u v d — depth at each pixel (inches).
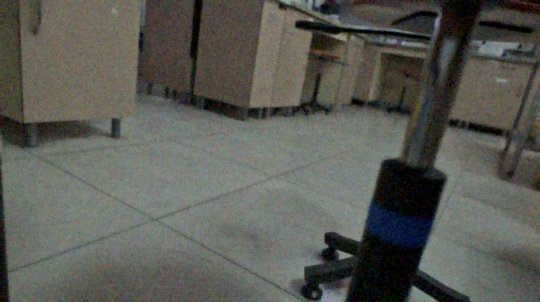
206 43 99.22
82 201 37.33
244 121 97.26
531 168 99.75
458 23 9.39
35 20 44.79
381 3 20.78
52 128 61.14
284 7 96.46
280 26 96.22
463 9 9.29
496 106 164.50
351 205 49.03
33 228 31.05
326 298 28.31
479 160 98.51
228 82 97.18
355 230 41.44
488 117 166.88
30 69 45.90
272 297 27.34
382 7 21.70
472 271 36.52
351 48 142.71
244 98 95.11
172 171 50.42
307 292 27.91
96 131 63.81
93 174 44.74
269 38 93.55
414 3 19.26
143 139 63.79
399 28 29.22
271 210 43.02
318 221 42.17
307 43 111.39
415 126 10.41
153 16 108.83
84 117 53.87
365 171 67.53
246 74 93.54
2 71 47.93
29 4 43.76
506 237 47.01
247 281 28.76
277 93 104.93
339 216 44.65
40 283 24.71
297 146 78.49
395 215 10.61
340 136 99.16
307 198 48.86
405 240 10.67
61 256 27.95
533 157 120.72
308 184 54.68
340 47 141.11
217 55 97.78
